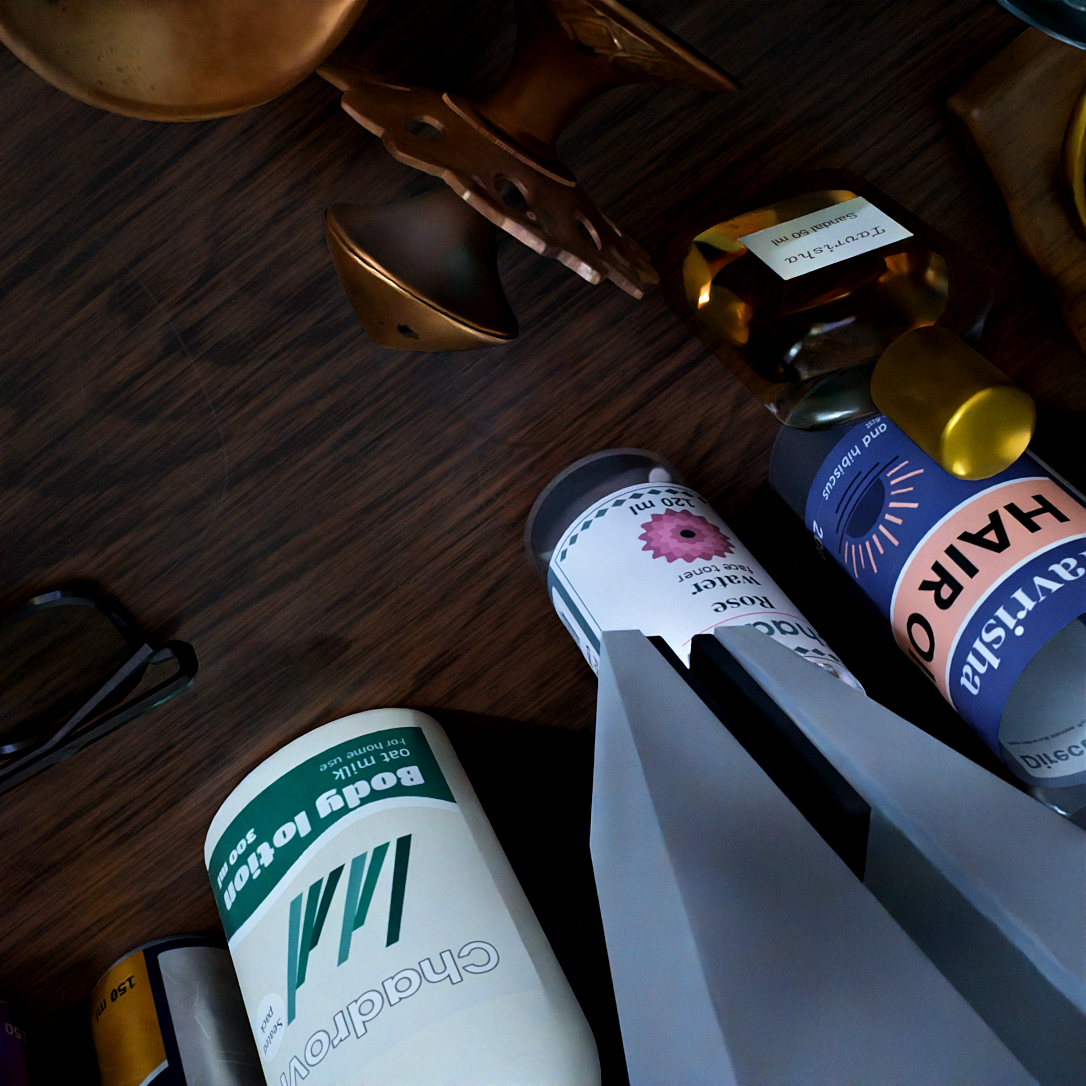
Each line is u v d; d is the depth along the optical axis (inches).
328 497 14.69
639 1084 3.94
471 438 14.89
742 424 15.95
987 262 15.92
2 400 13.04
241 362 13.62
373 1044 13.13
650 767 4.01
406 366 14.21
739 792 3.88
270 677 15.61
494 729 17.07
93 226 12.51
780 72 13.91
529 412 14.96
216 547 14.56
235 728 15.80
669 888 3.52
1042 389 17.16
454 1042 12.88
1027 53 14.23
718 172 14.25
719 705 4.87
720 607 13.29
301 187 12.94
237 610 15.03
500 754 17.31
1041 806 3.86
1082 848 3.64
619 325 14.78
